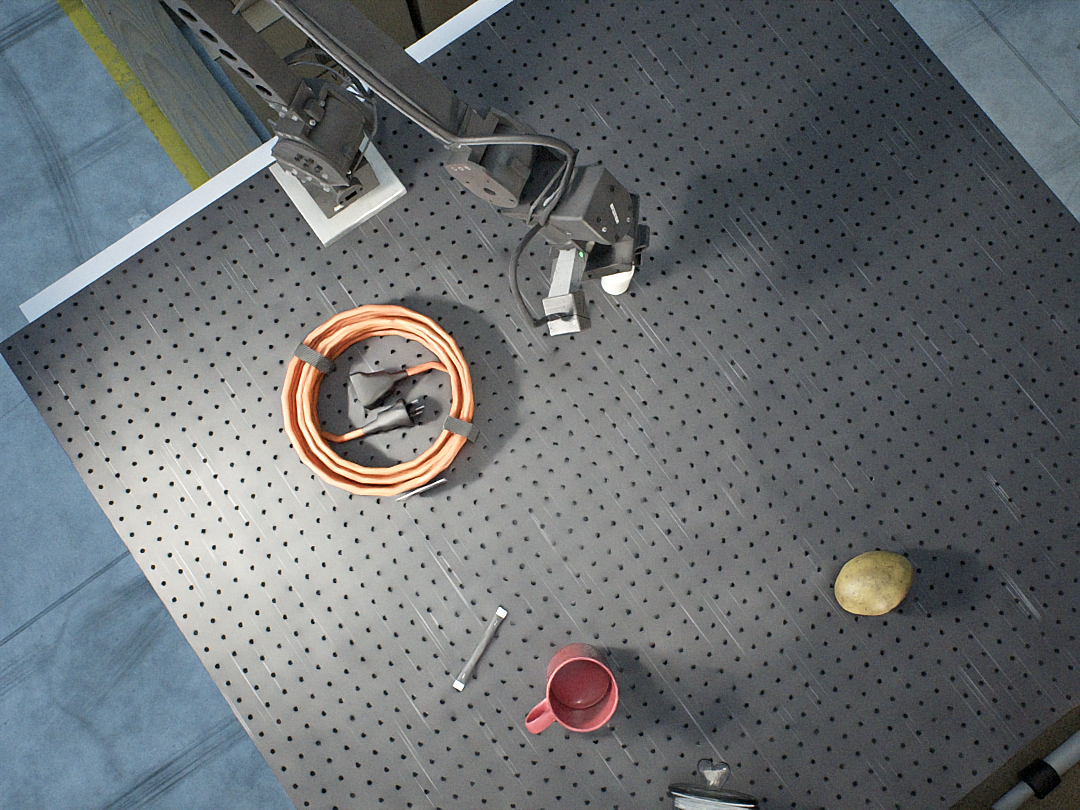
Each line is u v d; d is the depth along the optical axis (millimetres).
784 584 995
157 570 998
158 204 1924
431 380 1031
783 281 1048
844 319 1041
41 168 1937
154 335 1039
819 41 1094
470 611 991
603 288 1047
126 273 1051
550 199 778
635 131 1077
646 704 979
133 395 1029
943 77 1087
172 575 998
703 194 1065
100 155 1941
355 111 887
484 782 964
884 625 992
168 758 1752
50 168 1937
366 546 1002
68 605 1796
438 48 1097
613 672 981
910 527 1006
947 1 1994
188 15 726
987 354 1035
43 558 1811
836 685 979
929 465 1015
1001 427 1022
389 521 1006
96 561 1810
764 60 1091
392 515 1007
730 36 1096
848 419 1031
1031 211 1061
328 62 1672
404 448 1019
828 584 995
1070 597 993
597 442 1020
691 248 1055
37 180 1933
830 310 1043
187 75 1839
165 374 1032
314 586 996
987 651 984
